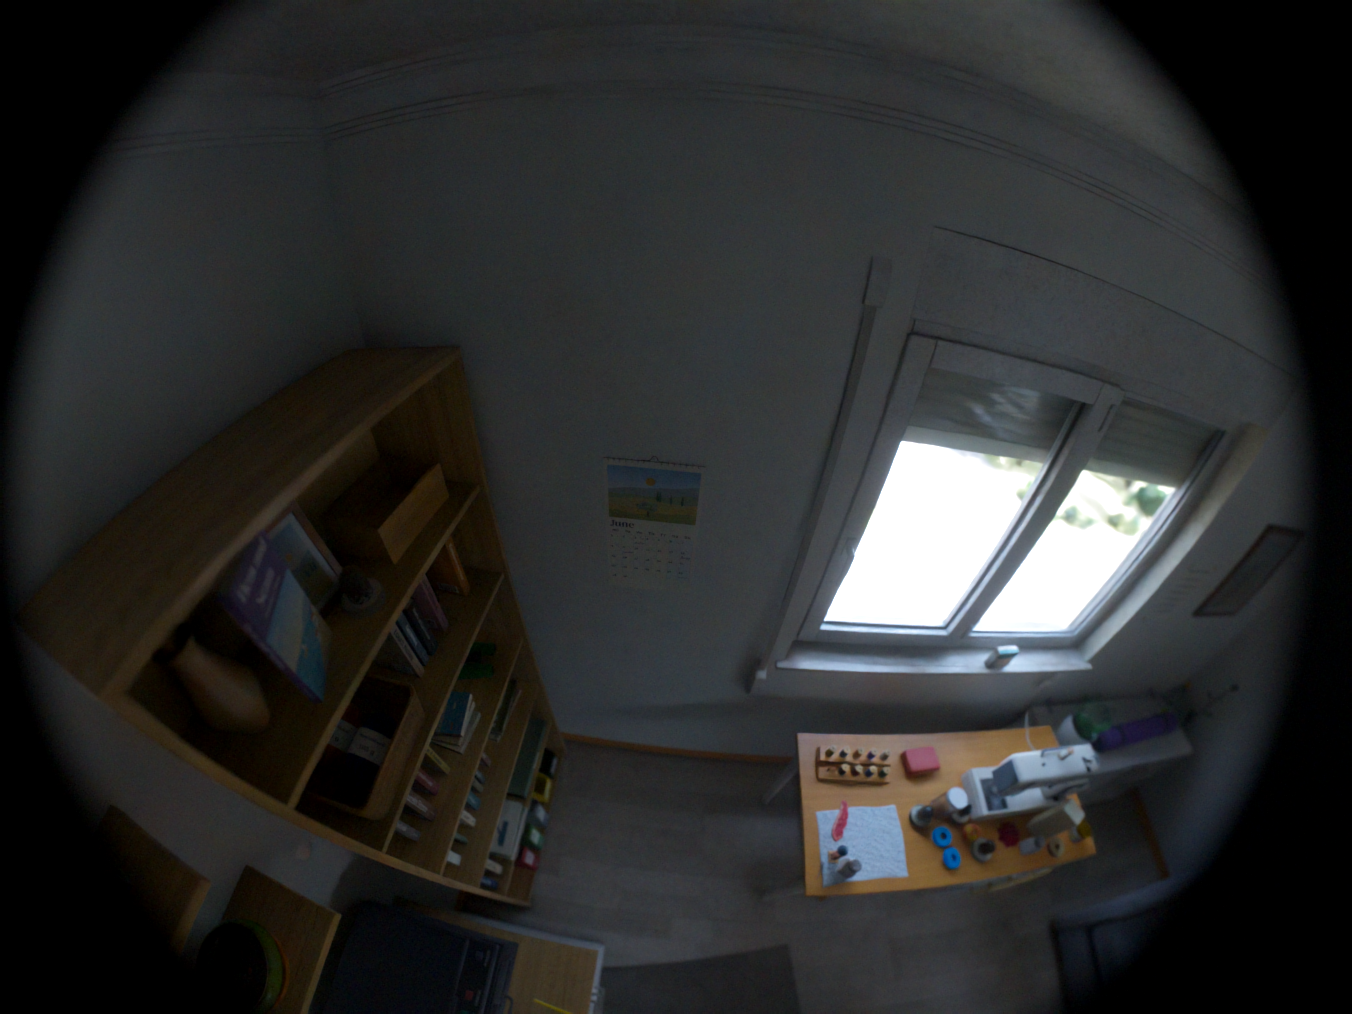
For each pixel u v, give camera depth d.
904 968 1.195
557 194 0.672
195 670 0.377
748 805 1.847
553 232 0.715
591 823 1.761
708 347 0.823
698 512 1.071
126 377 0.367
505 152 0.629
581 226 0.705
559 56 0.493
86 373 0.307
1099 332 0.660
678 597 1.283
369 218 0.705
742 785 1.927
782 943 1.345
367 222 0.710
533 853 1.462
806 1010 1.115
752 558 1.153
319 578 0.643
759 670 1.406
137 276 0.349
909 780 1.281
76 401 0.299
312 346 0.725
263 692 0.483
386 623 0.655
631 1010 1.138
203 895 0.282
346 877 0.797
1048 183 0.525
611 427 0.957
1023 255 0.616
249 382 0.590
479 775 1.200
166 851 0.295
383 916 0.710
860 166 0.586
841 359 0.801
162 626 0.264
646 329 0.814
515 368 0.892
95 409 0.328
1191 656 1.300
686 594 1.271
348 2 0.264
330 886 0.734
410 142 0.615
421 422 0.884
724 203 0.658
